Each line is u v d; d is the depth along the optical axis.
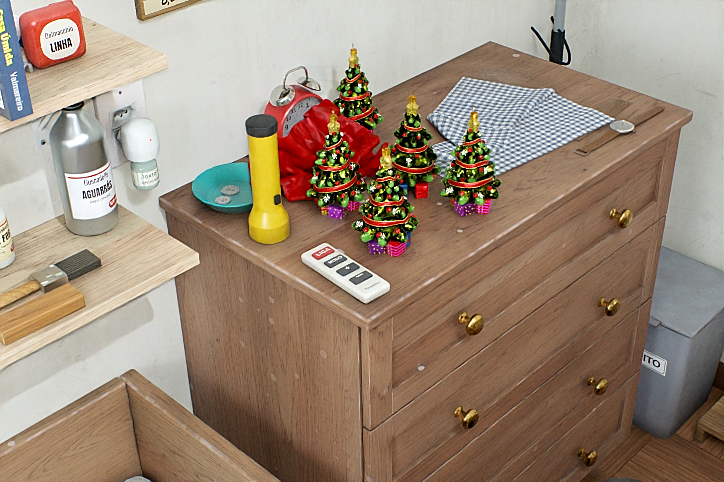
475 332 1.543
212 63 1.612
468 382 1.671
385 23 1.862
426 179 1.590
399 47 1.914
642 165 1.803
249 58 1.663
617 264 1.884
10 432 1.605
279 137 1.662
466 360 1.628
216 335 1.702
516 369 1.774
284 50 1.711
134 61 1.269
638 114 1.831
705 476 2.328
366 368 1.441
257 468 1.542
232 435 1.811
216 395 1.791
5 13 1.088
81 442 1.681
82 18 1.381
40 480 1.648
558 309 1.783
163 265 1.408
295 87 1.677
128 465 1.780
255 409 1.712
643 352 2.326
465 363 1.624
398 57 1.923
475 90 1.911
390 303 1.399
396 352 1.485
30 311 1.297
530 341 1.772
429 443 1.655
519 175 1.667
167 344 1.777
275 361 1.602
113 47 1.303
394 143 1.758
